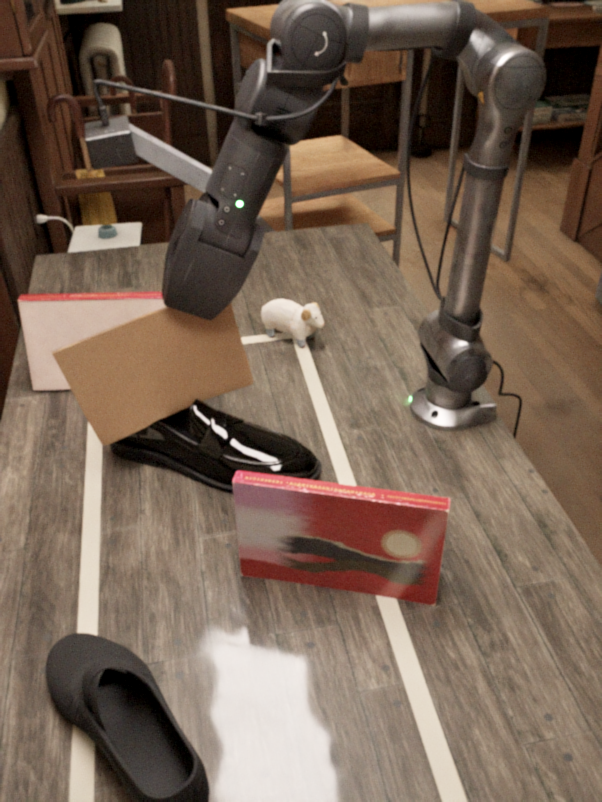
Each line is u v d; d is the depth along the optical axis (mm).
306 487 731
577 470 2077
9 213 1656
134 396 894
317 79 718
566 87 4303
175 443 930
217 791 630
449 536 862
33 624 771
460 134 4338
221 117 4009
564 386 2404
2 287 1567
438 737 665
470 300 932
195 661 733
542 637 749
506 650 737
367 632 757
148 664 731
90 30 3326
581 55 4208
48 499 922
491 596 791
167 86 1897
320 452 987
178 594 800
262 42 2395
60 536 871
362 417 1047
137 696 697
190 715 686
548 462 2106
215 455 913
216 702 697
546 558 833
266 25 2338
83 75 3066
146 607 787
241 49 2662
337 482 939
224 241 791
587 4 3941
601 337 2643
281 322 1186
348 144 2954
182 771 638
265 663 730
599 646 739
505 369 2488
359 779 636
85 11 2823
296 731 672
